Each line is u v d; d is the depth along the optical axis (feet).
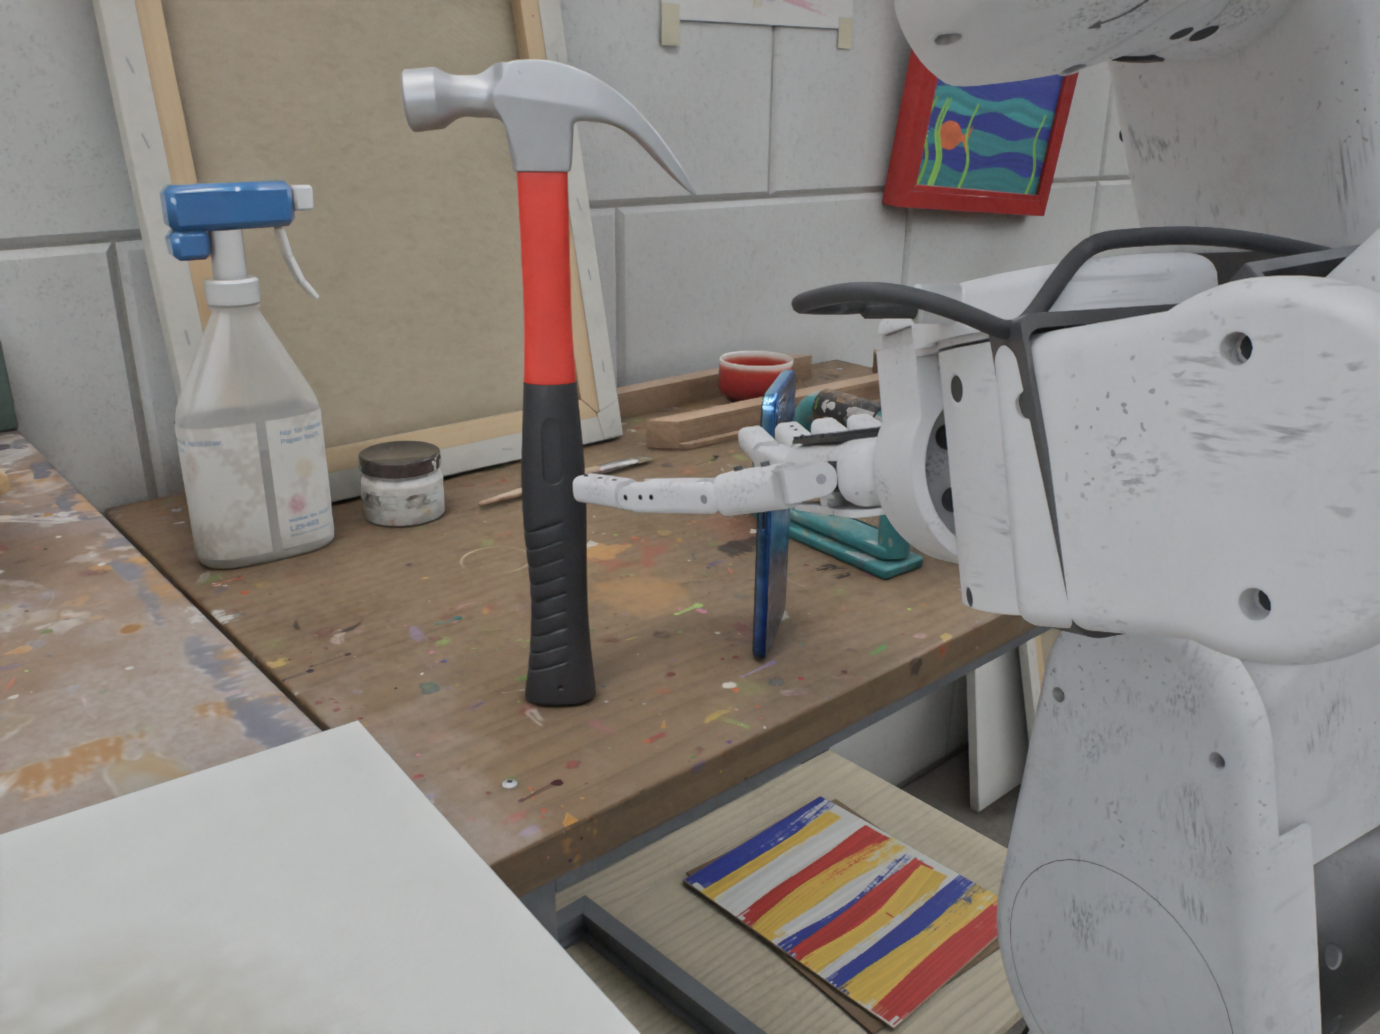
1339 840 1.534
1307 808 1.463
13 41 2.482
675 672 2.092
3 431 2.624
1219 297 0.738
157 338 2.890
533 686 1.953
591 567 2.560
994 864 4.392
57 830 1.159
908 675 2.173
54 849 1.129
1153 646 1.443
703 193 4.010
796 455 1.535
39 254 2.649
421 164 3.063
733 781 1.886
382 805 1.215
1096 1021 1.654
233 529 2.483
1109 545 0.834
